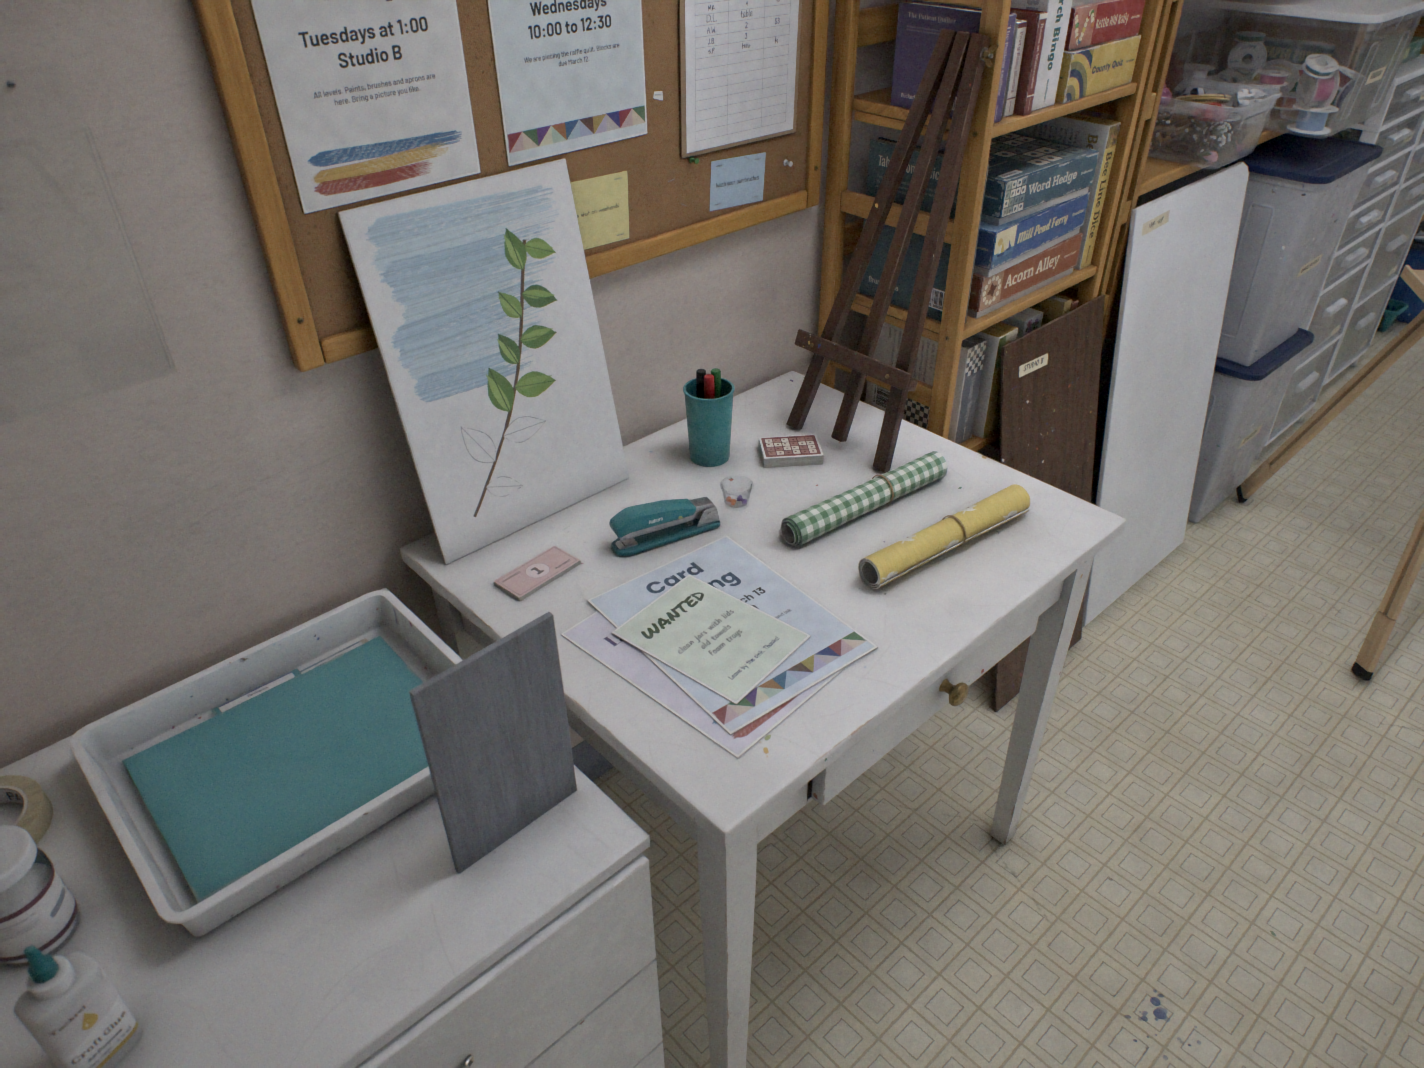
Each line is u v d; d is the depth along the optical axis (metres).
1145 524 2.238
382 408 1.231
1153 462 2.153
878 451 1.437
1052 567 1.259
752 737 1.027
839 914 1.621
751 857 1.044
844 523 1.328
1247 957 1.554
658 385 1.546
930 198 1.483
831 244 1.626
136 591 1.115
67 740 1.101
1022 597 1.211
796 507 1.374
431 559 1.283
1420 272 1.978
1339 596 2.271
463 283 1.189
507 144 1.179
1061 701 2.008
